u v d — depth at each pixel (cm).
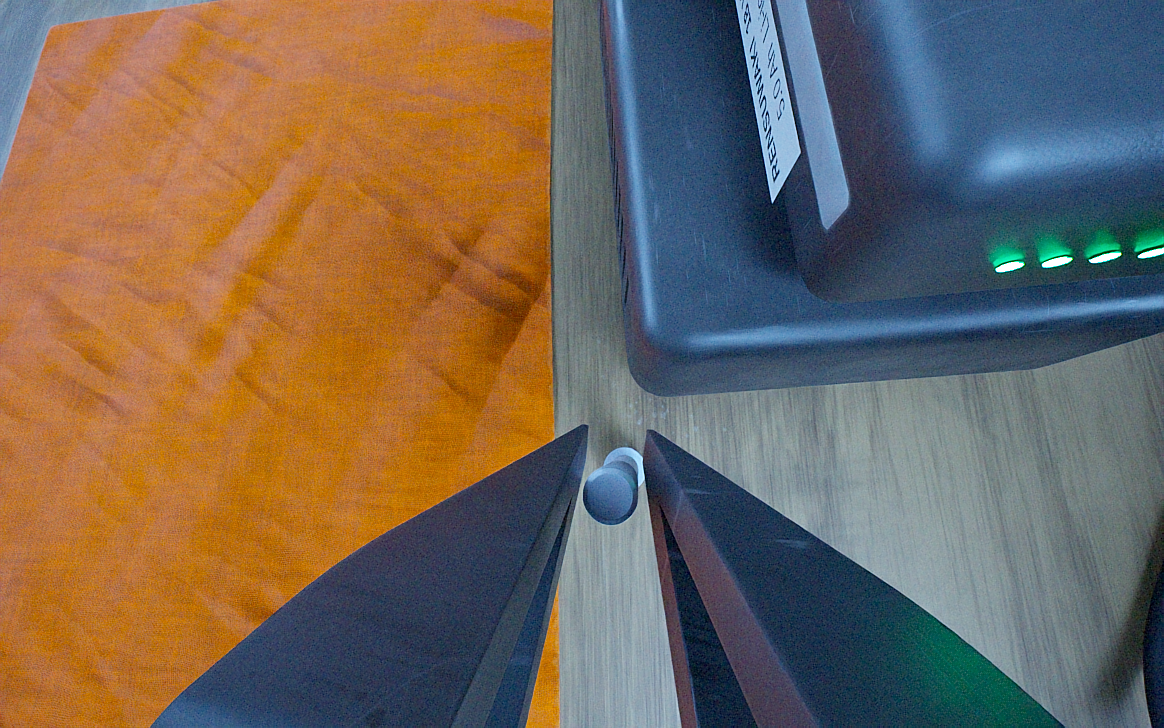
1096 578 14.5
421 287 19.9
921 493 15.7
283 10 24.9
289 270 21.0
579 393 18.0
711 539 5.6
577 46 21.9
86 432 20.4
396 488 18.0
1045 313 10.6
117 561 18.8
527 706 6.4
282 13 24.8
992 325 10.8
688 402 17.4
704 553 5.8
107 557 18.9
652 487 9.1
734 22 13.4
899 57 5.8
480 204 20.5
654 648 15.7
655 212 12.3
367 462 18.4
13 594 19.1
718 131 12.6
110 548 19.0
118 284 22.1
